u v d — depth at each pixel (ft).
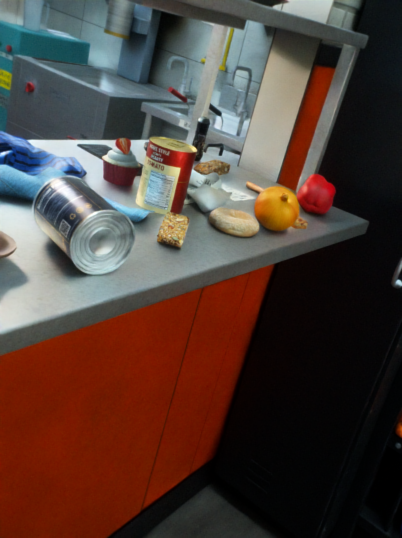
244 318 5.428
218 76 11.552
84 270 2.503
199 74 11.785
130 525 5.274
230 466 6.052
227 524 5.955
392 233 4.771
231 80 11.406
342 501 5.838
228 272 3.068
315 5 4.477
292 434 5.582
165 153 3.336
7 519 3.876
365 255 4.920
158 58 12.274
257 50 11.016
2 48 11.887
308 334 5.325
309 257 5.203
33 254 2.576
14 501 3.854
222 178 4.543
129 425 4.588
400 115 4.608
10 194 3.081
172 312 4.402
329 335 5.212
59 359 3.609
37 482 3.960
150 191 3.425
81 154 4.153
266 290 5.555
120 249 2.573
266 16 3.249
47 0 13.729
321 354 5.284
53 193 2.611
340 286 5.084
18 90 11.149
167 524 5.772
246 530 5.951
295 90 4.655
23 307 2.171
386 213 4.774
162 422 4.996
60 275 2.463
